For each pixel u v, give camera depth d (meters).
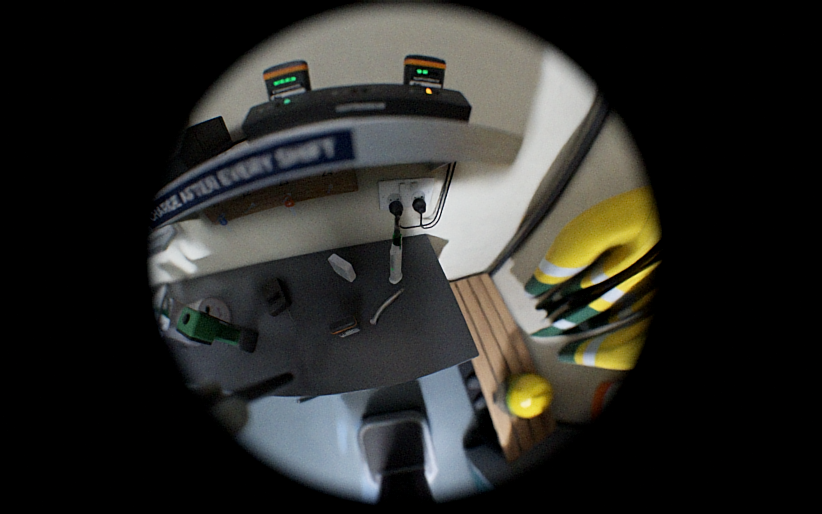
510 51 0.150
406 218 0.474
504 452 0.366
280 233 0.384
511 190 0.476
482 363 0.652
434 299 0.402
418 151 0.133
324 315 0.360
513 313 0.816
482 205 0.506
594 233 0.246
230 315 0.316
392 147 0.125
